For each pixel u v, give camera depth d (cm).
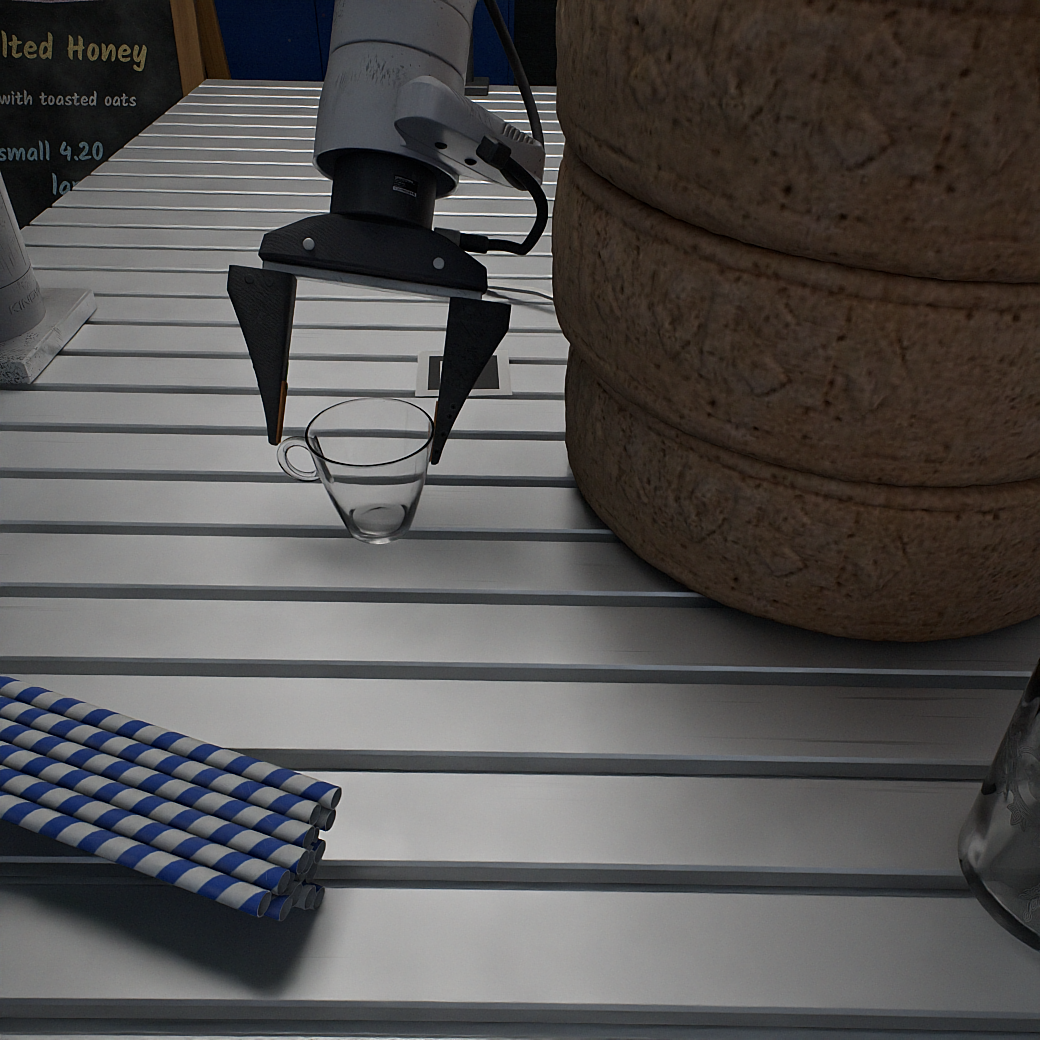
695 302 34.7
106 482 51.3
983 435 33.9
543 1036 29.4
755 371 34.5
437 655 41.1
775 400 34.8
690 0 29.2
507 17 301.6
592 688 39.7
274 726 37.7
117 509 49.3
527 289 70.3
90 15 172.0
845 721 38.4
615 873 33.2
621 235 36.6
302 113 115.5
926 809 35.1
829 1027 29.8
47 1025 29.5
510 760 37.0
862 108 27.6
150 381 60.5
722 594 42.5
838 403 33.8
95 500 49.9
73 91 177.2
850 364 32.7
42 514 48.9
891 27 26.3
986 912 31.8
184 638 41.7
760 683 41.3
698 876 33.2
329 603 43.7
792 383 34.1
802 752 37.1
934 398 32.9
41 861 32.9
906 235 29.4
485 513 49.6
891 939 31.0
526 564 46.2
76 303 65.9
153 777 31.3
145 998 29.1
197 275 74.5
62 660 40.7
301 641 41.7
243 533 48.7
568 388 49.4
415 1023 29.7
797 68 27.8
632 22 31.5
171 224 83.6
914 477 35.3
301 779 31.3
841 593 39.6
